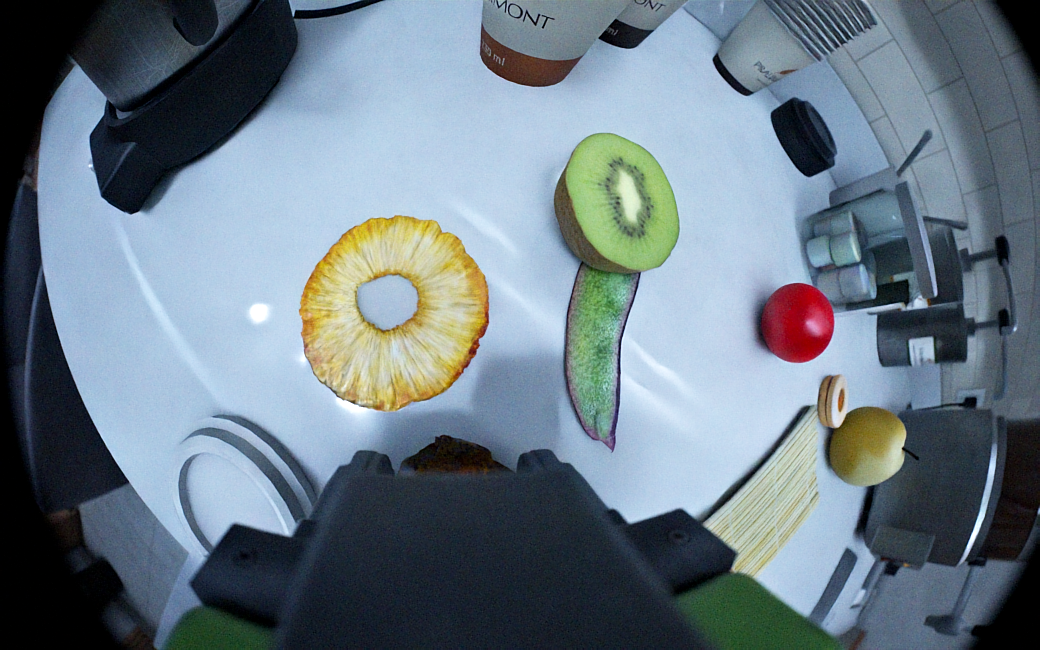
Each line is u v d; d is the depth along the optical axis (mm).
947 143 126
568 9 95
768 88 267
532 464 92
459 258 125
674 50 209
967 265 132
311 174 111
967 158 110
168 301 78
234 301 93
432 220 122
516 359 131
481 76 144
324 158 113
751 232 195
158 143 56
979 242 144
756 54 181
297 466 93
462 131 136
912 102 138
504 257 135
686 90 200
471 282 125
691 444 155
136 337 66
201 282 87
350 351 106
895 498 207
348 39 120
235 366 90
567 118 156
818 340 139
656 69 192
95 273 50
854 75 177
